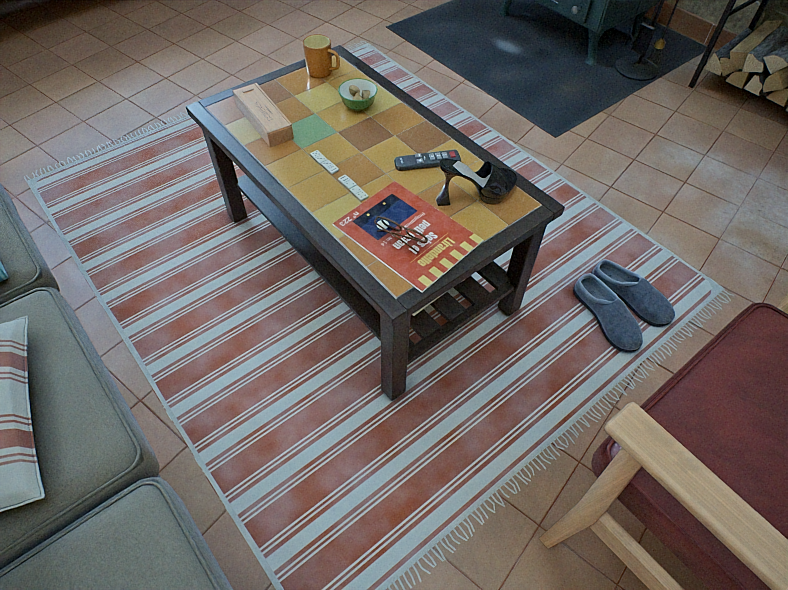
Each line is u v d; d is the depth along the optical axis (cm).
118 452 99.6
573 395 154.1
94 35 264.6
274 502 135.9
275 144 149.4
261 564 127.7
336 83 167.4
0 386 96.2
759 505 93.5
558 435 147.2
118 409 105.5
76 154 212.9
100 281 176.1
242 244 186.0
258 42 262.6
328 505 135.6
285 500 136.2
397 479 139.6
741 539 74.8
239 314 169.0
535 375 157.7
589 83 244.9
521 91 240.7
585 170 210.8
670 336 166.3
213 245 185.6
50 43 259.9
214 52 257.1
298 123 155.5
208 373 156.8
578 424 149.4
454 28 271.7
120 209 195.1
